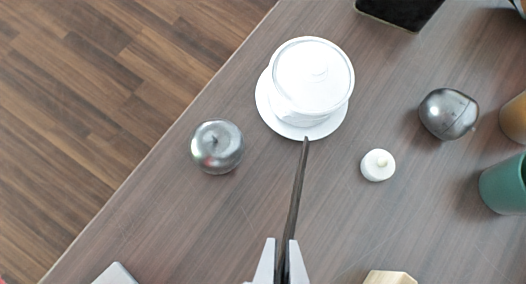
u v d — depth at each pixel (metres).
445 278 0.422
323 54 0.407
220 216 0.421
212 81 0.470
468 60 0.512
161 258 0.402
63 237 1.240
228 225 0.419
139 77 1.435
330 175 0.446
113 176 1.314
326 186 0.442
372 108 0.477
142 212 0.415
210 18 1.540
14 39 1.438
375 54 0.502
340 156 0.454
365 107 0.477
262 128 0.456
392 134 0.469
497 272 0.429
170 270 0.399
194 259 0.405
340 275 0.413
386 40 0.510
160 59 1.465
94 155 1.330
